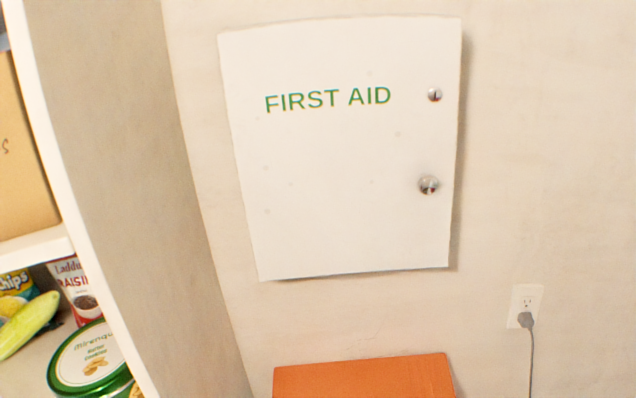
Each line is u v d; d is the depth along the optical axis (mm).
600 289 977
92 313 742
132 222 480
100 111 372
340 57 488
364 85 520
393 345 1041
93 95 351
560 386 1211
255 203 627
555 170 760
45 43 249
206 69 564
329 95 525
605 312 1030
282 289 897
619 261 922
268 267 712
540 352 1107
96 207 392
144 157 498
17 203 361
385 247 712
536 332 1057
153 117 511
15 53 229
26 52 233
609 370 1185
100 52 344
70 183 338
